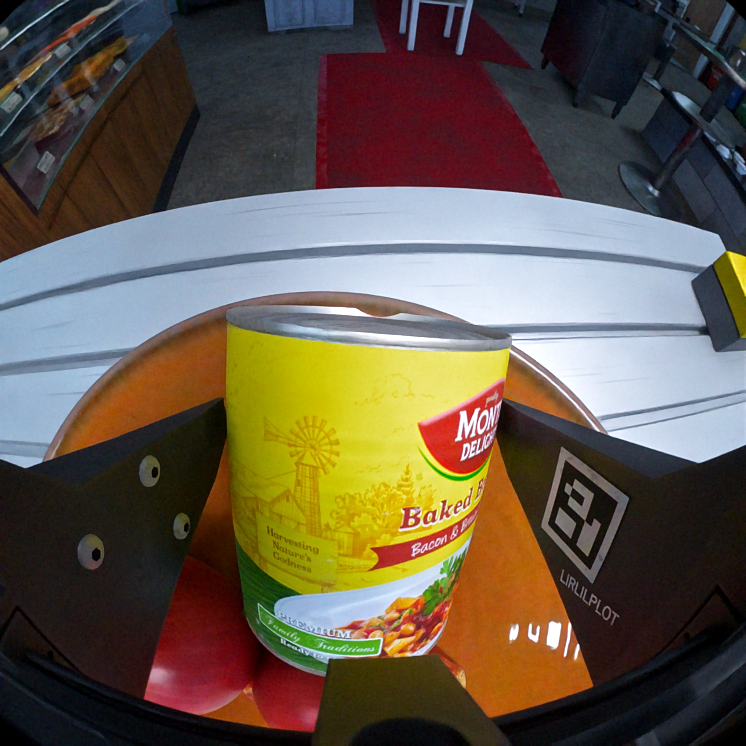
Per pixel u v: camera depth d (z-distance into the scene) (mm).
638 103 1995
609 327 227
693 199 1512
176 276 220
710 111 883
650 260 249
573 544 64
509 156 1504
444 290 222
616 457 56
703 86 2959
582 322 221
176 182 1389
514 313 220
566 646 118
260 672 99
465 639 140
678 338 223
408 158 1451
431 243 235
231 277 220
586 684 102
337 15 1883
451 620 146
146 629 51
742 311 185
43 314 208
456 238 236
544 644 124
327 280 221
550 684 112
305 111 1566
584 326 223
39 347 200
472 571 148
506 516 145
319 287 219
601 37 1203
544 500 76
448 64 1822
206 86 1694
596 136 1673
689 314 231
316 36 1951
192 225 234
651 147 1738
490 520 148
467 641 139
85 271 221
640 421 213
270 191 1366
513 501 144
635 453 57
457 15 2283
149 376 132
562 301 225
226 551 152
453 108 1618
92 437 124
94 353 201
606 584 53
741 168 1087
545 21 2571
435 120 1566
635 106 1956
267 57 1818
